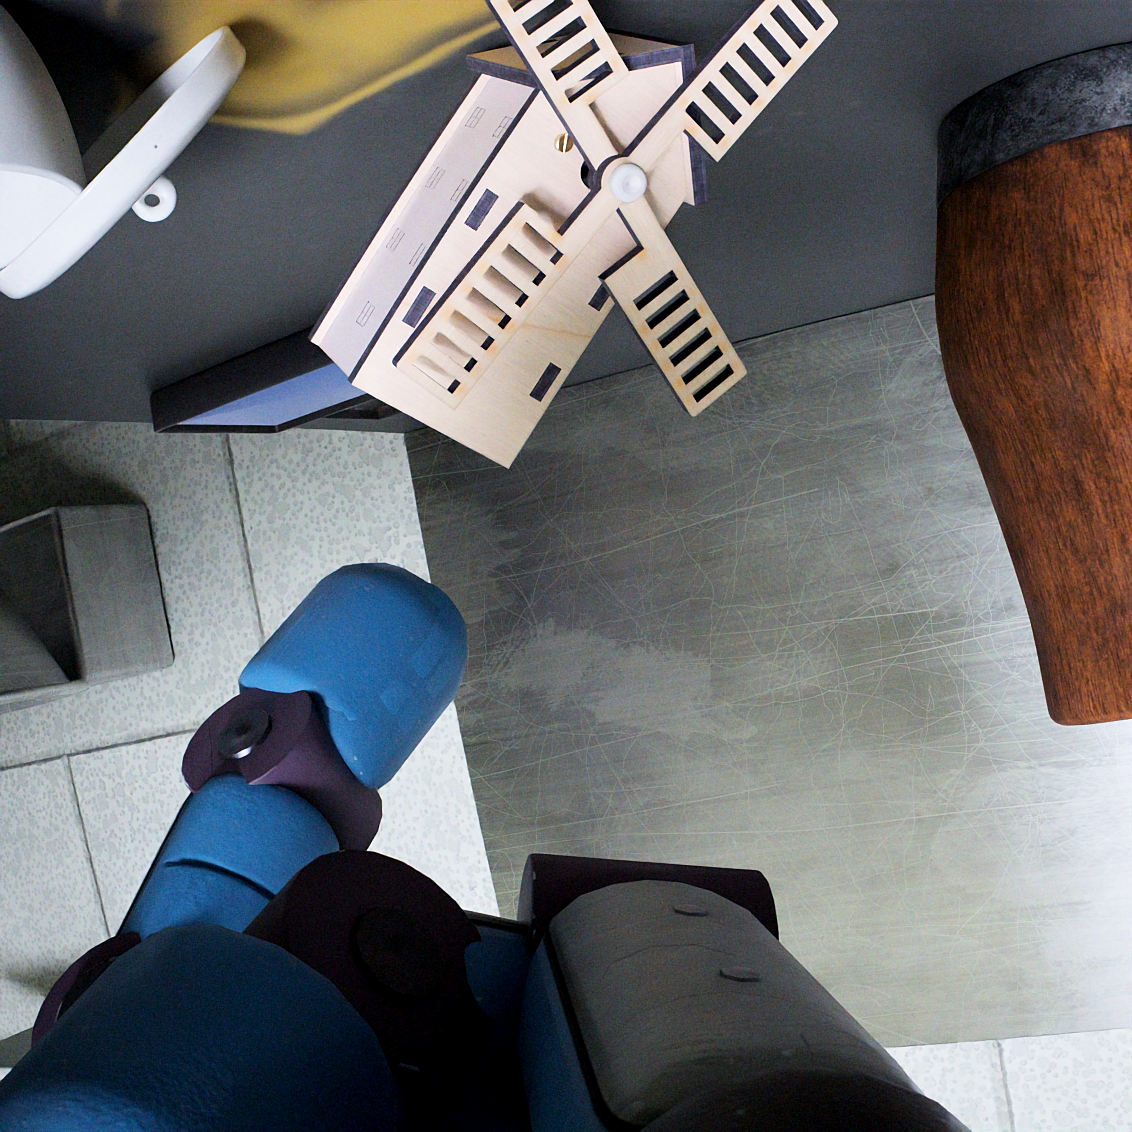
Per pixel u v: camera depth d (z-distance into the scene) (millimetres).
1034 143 333
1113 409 335
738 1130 50
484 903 771
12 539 749
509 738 733
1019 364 344
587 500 698
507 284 245
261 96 257
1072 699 372
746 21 232
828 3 275
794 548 667
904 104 351
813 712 676
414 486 731
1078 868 644
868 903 681
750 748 689
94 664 753
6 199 210
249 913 123
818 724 676
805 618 670
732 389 665
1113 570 348
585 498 699
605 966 76
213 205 316
